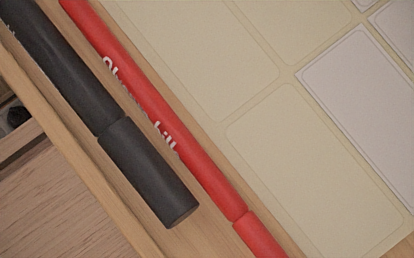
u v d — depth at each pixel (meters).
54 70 0.392
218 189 0.388
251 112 0.404
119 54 0.399
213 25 0.410
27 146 0.899
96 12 0.407
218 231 0.397
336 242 0.394
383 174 0.398
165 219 0.382
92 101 0.389
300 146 0.401
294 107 0.404
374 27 0.409
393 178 0.398
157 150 0.402
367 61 0.406
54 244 0.865
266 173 0.399
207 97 0.405
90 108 0.389
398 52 0.407
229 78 0.406
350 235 0.395
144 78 0.398
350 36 0.408
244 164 0.400
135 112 0.405
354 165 0.400
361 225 0.396
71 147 0.393
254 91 0.405
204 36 0.409
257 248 0.384
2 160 0.888
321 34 0.409
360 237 0.395
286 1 0.411
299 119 0.403
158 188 0.381
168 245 0.396
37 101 0.396
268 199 0.398
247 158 0.400
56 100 0.406
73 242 0.865
